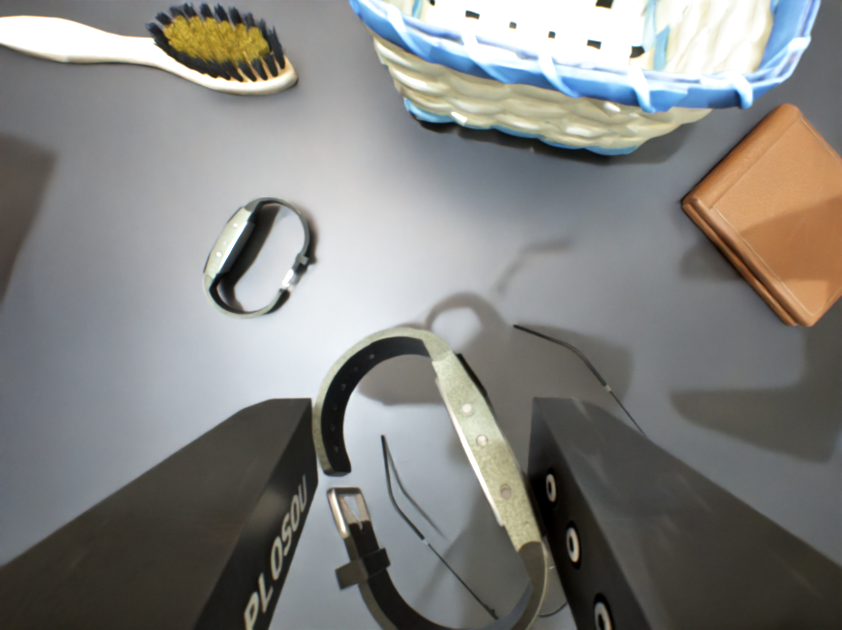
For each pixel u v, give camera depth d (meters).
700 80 0.160
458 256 0.282
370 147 0.277
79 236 0.270
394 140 0.277
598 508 0.073
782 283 0.272
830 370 0.297
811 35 0.289
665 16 0.257
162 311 0.274
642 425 0.291
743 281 0.292
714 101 0.169
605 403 0.290
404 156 0.278
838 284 0.274
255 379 0.278
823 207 0.272
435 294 0.282
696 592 0.058
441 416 0.285
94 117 0.268
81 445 0.274
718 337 0.292
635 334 0.289
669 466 0.084
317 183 0.276
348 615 0.286
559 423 0.099
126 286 0.272
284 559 0.088
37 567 0.060
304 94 0.274
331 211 0.277
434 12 0.271
